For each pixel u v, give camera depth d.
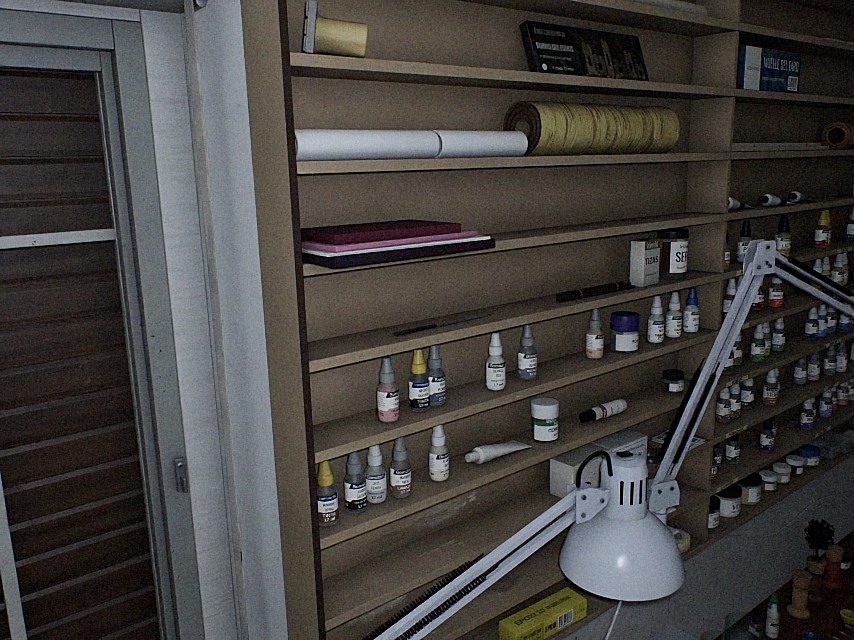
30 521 0.875
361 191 0.819
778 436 1.526
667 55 1.138
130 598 0.966
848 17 1.506
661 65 1.132
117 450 0.926
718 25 1.085
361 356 0.763
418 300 0.896
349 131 0.731
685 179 1.221
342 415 0.849
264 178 0.720
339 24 0.694
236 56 0.741
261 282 0.762
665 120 1.043
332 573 0.875
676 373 1.198
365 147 0.737
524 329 0.966
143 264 0.850
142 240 0.845
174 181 0.859
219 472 0.953
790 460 1.559
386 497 0.859
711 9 1.145
